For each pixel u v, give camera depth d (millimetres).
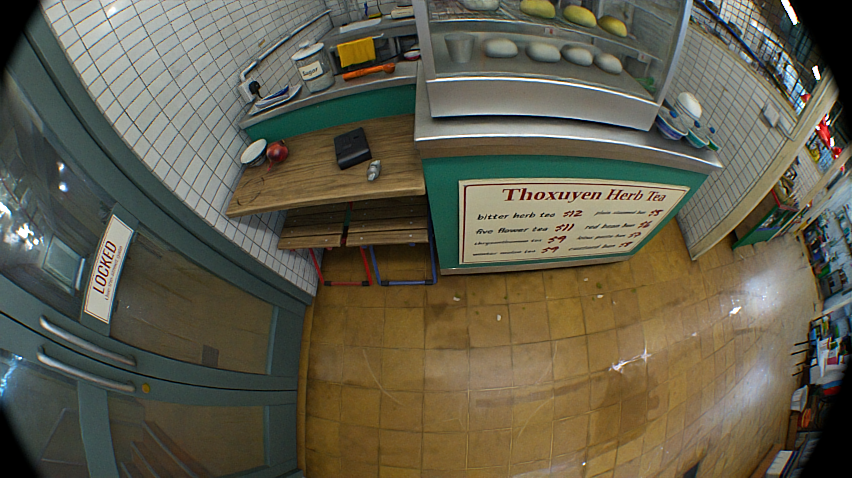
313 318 1236
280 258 1012
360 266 1342
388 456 859
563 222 725
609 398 799
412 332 1140
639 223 694
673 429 540
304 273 1204
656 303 945
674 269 993
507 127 445
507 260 989
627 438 649
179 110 427
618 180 530
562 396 873
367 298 1251
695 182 449
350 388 1042
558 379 917
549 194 609
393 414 962
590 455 675
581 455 691
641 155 433
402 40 1518
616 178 526
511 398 922
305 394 1041
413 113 732
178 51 332
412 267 1296
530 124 443
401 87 653
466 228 779
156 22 186
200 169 562
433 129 466
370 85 630
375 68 621
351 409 990
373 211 949
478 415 910
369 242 888
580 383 880
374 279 1295
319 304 1269
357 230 920
